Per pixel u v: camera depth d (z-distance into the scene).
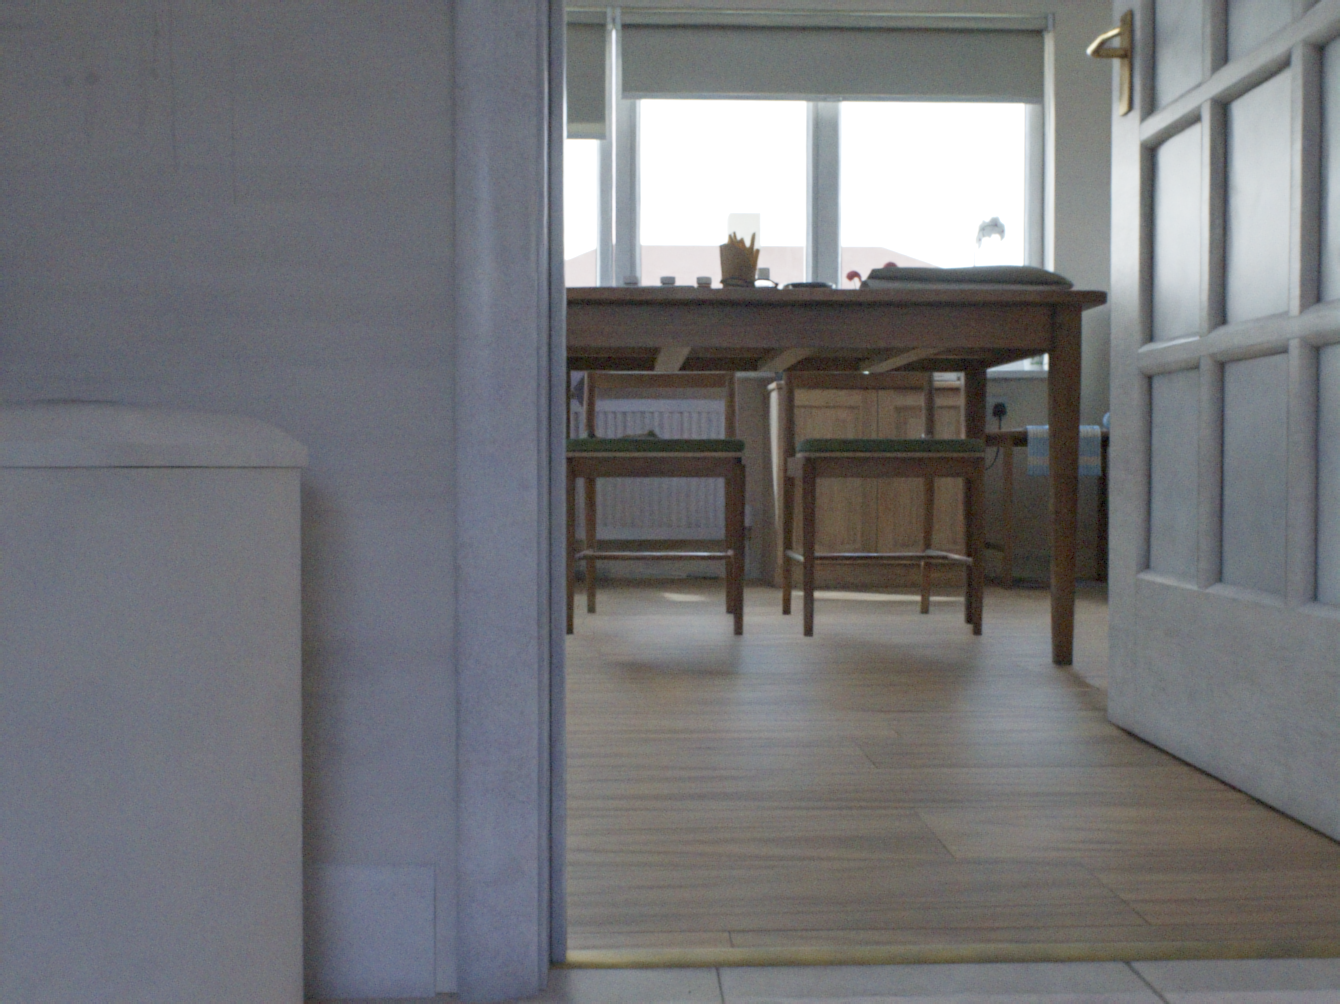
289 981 0.754
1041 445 4.069
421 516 0.953
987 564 4.605
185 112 0.940
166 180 0.940
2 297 0.937
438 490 0.953
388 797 0.956
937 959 1.022
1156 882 1.218
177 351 0.943
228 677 0.696
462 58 0.930
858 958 1.023
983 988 0.970
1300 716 1.408
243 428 0.718
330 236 0.946
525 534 0.944
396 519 0.952
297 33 0.941
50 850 0.639
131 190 0.939
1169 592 1.745
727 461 2.995
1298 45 1.412
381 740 0.955
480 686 0.940
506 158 0.937
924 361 3.198
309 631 0.951
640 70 4.568
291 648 0.757
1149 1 1.831
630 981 0.983
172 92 0.939
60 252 0.938
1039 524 4.617
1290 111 1.431
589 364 3.166
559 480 1.006
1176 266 1.758
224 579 0.692
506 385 0.941
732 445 2.978
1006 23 4.577
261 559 0.719
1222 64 1.612
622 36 4.564
